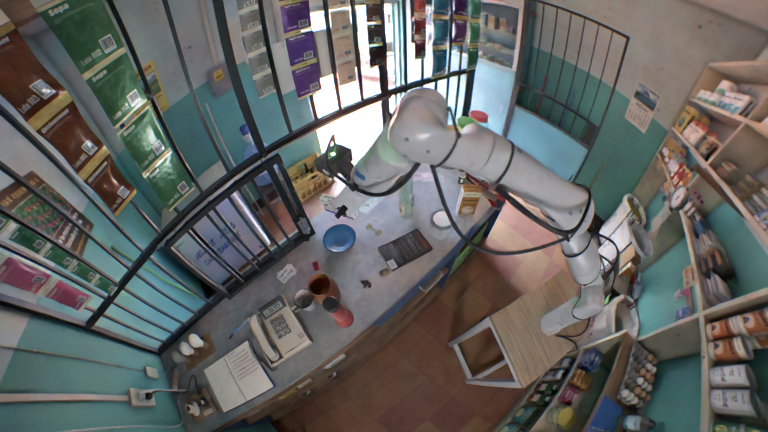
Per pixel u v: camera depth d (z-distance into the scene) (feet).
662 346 1.007
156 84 2.398
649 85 2.145
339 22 1.481
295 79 1.631
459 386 3.988
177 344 1.844
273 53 1.447
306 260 2.869
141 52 1.542
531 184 0.921
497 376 4.001
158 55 1.977
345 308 2.471
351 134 10.108
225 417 1.343
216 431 1.408
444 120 0.855
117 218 1.963
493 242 6.351
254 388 1.709
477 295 5.407
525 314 2.391
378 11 1.615
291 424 3.270
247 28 0.989
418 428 3.363
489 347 4.516
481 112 3.858
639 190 4.015
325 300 1.932
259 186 6.265
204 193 1.673
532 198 0.964
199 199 1.637
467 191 2.842
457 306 5.275
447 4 1.934
